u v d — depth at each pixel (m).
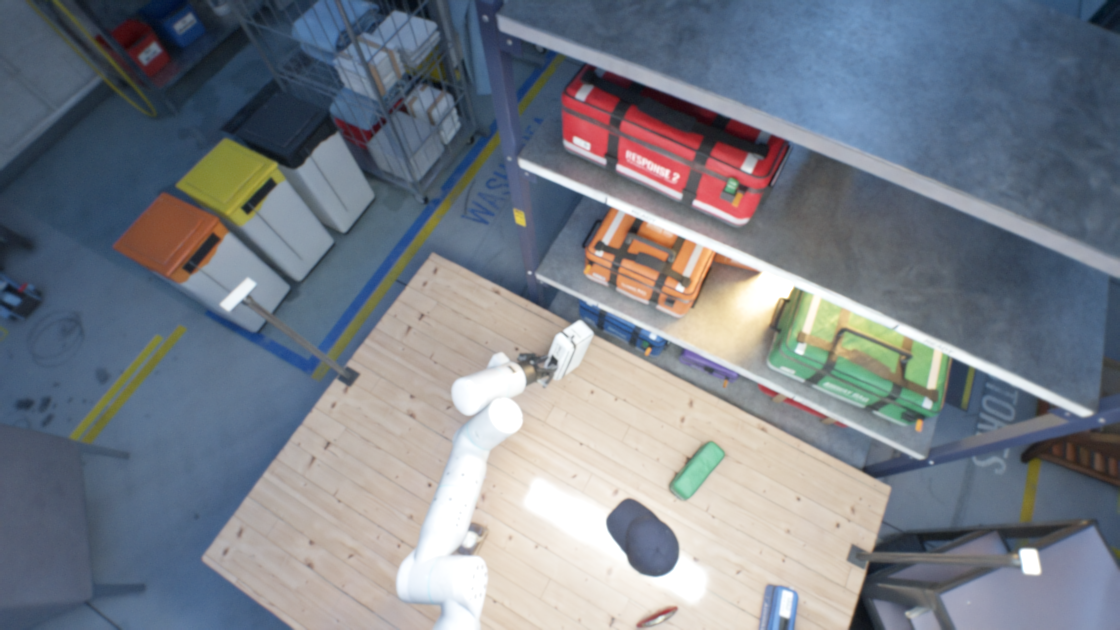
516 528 1.654
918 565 1.694
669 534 1.560
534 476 1.719
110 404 2.521
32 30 2.820
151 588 2.202
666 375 1.867
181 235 2.108
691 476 1.583
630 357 1.891
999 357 1.079
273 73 2.449
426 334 1.911
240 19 2.180
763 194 1.171
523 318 1.944
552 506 1.682
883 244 1.185
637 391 1.841
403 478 1.707
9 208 2.980
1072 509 2.412
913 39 0.913
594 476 1.723
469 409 1.307
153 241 2.094
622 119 1.073
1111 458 2.436
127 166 3.112
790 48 0.893
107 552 2.253
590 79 1.098
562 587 1.589
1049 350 1.088
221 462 2.424
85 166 3.110
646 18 0.915
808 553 1.640
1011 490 2.444
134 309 2.729
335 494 1.682
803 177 1.256
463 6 2.530
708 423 1.801
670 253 1.575
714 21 0.916
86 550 1.971
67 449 2.077
